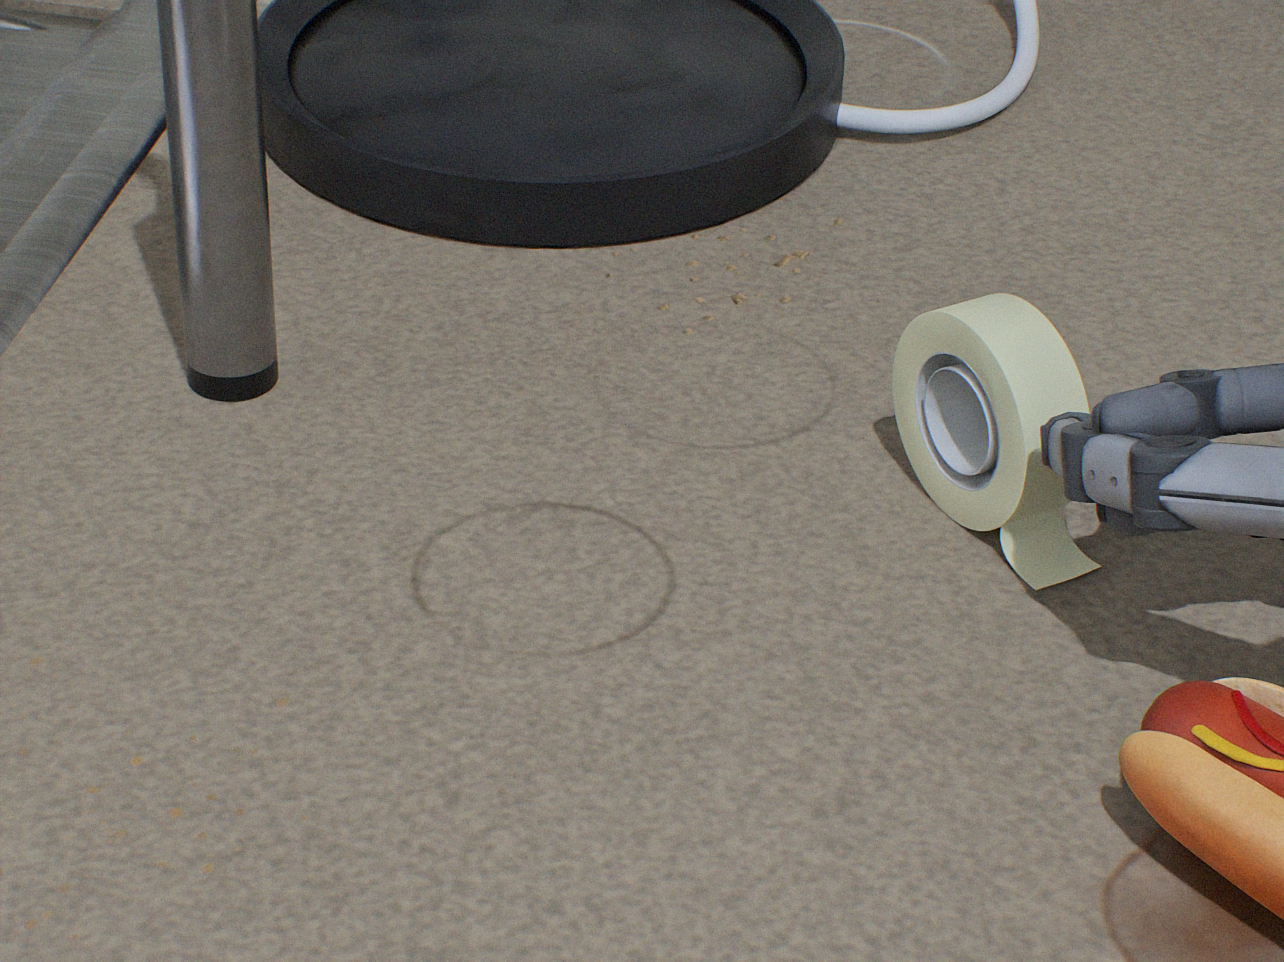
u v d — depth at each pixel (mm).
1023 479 660
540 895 578
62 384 737
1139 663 647
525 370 748
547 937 568
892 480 707
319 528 685
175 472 704
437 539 682
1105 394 743
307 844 590
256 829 593
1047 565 676
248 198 702
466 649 646
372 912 573
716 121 836
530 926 570
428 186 797
